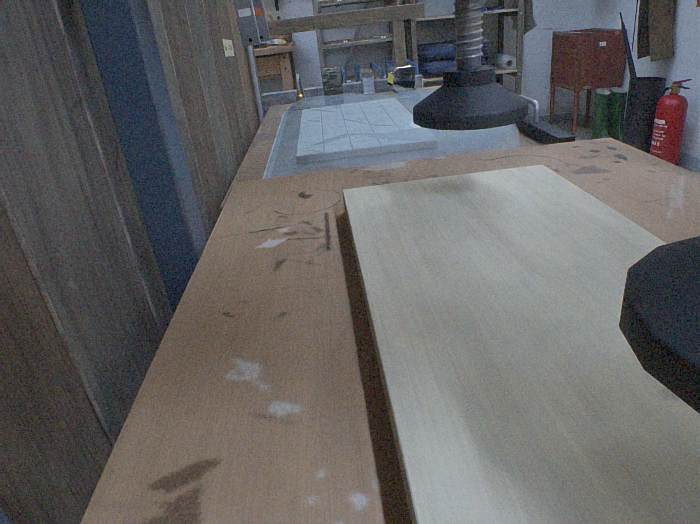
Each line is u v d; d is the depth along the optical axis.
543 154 0.615
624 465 0.178
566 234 0.355
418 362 0.246
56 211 0.333
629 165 0.545
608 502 0.166
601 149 0.610
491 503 0.172
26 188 0.302
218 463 0.232
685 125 2.766
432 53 3.367
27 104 0.311
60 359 0.316
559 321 0.263
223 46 1.011
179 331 0.340
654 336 0.123
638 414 0.199
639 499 0.165
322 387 0.273
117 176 0.438
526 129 0.898
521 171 0.491
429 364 0.244
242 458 0.234
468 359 0.244
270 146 1.042
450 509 0.172
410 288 0.311
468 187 0.465
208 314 0.357
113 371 0.386
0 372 0.258
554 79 3.583
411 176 0.591
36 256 0.304
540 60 3.823
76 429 0.323
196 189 0.689
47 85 0.337
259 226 0.500
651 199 0.454
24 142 0.304
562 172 0.547
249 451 0.237
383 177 0.600
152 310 0.485
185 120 0.674
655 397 0.206
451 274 0.321
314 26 1.730
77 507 0.310
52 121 0.340
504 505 0.170
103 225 0.400
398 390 0.230
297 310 0.348
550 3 3.637
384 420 0.246
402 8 1.720
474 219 0.397
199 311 0.362
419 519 0.170
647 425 0.193
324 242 0.447
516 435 0.198
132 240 0.454
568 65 3.347
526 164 0.586
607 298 0.276
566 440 0.192
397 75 1.413
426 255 0.349
